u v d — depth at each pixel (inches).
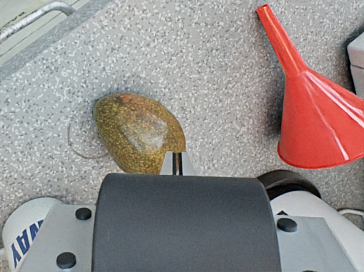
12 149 14.78
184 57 16.41
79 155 15.98
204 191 4.58
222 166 19.29
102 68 15.14
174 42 16.00
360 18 19.69
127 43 15.20
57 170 15.81
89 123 15.69
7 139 14.58
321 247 4.73
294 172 21.33
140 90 16.11
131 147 13.70
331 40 19.40
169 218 4.35
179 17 15.72
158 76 16.22
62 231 5.38
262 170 20.51
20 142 14.81
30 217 14.71
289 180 20.20
